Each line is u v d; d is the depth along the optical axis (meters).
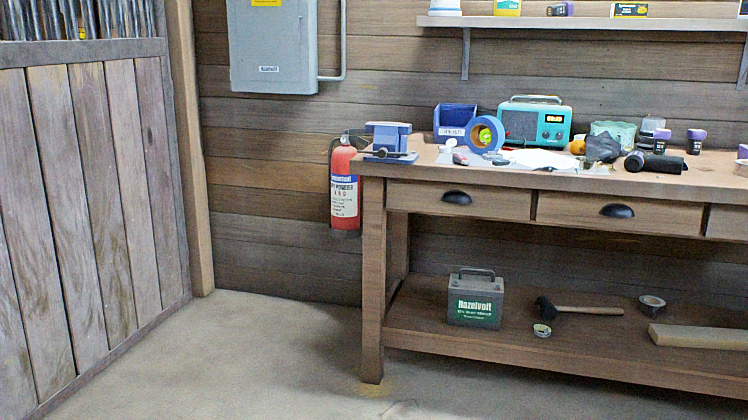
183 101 2.537
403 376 2.223
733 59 2.060
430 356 2.360
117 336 2.306
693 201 1.702
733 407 2.069
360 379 2.200
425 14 2.278
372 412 2.014
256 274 2.845
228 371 2.239
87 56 2.005
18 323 1.828
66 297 2.017
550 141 2.053
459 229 2.511
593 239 2.378
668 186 1.654
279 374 2.224
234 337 2.481
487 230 2.480
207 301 2.797
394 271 2.528
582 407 2.057
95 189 2.110
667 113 2.166
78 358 2.099
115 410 2.005
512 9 2.071
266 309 2.727
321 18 2.386
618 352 1.955
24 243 1.824
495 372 2.257
